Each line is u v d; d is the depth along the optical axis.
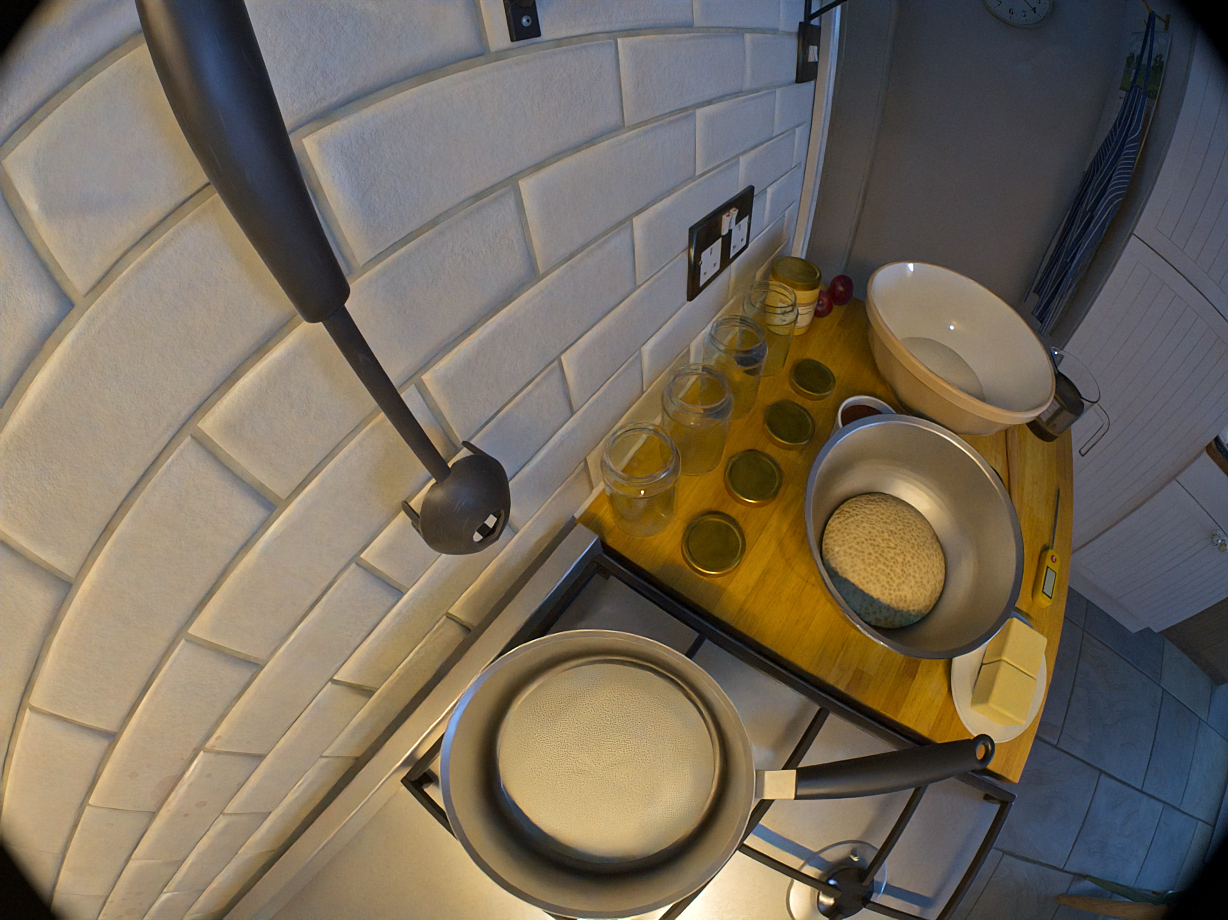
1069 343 0.638
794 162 0.504
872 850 0.237
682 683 0.327
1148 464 0.565
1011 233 0.923
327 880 0.239
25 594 0.053
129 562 0.104
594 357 0.346
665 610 0.378
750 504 0.448
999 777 0.241
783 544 0.426
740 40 0.262
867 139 0.947
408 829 0.289
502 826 0.249
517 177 0.201
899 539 0.359
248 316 0.123
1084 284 0.581
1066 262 0.623
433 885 0.253
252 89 0.052
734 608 0.394
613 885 0.208
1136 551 0.680
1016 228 0.897
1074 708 0.768
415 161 0.148
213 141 0.052
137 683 0.109
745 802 0.204
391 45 0.105
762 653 0.394
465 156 0.166
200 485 0.130
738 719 0.234
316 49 0.085
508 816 0.267
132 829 0.087
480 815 0.236
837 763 0.204
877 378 0.541
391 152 0.137
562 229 0.243
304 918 0.200
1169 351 0.400
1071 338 0.627
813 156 0.544
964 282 0.469
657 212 0.314
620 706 0.296
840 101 0.906
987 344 0.471
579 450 0.402
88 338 0.068
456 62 0.133
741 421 0.519
